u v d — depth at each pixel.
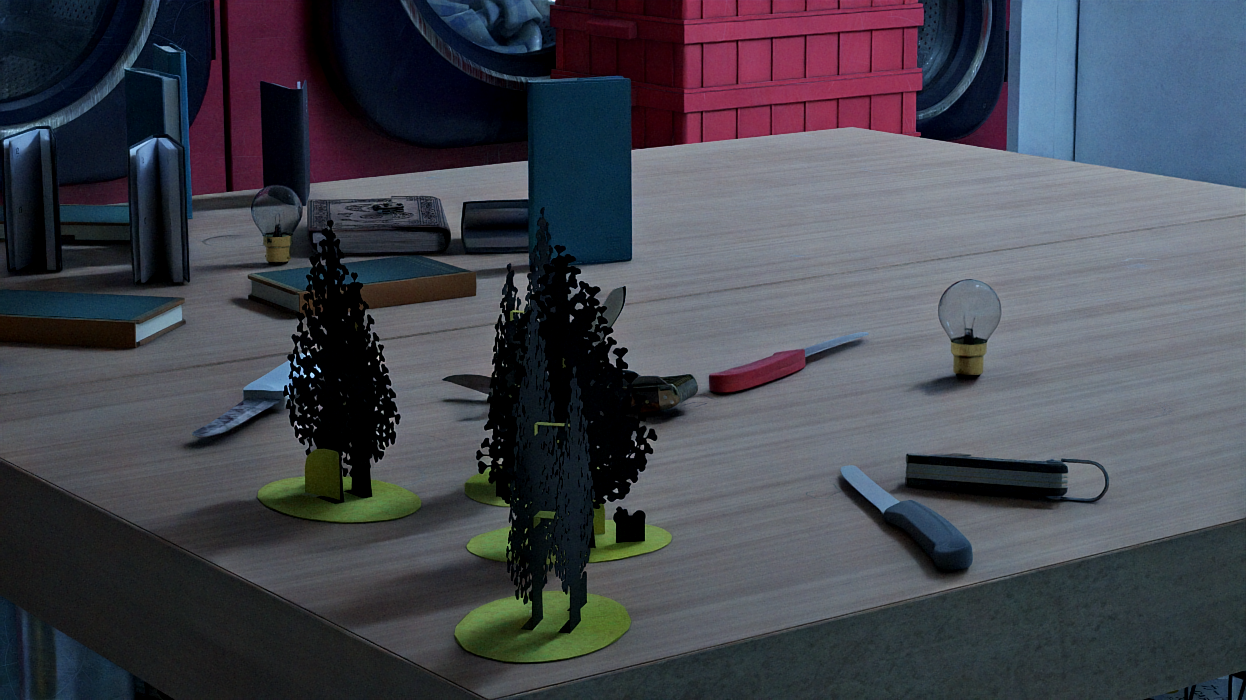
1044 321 2.158
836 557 1.514
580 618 1.399
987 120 5.324
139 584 1.586
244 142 4.360
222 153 4.340
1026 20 5.382
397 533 1.565
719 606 1.426
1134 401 1.884
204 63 4.214
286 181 2.751
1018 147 5.429
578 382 1.509
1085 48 5.449
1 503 1.744
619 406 1.519
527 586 1.371
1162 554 1.548
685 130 4.218
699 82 4.216
